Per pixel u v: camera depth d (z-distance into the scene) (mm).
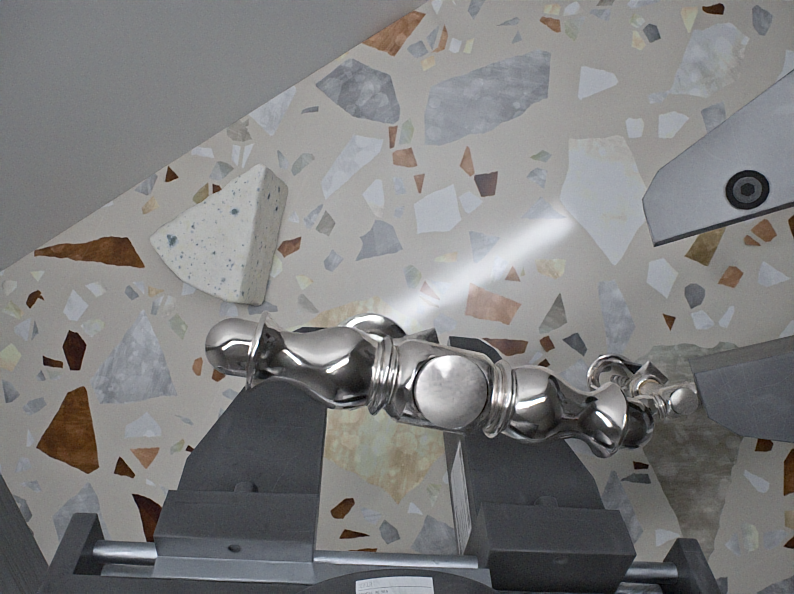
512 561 140
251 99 523
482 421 126
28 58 346
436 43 530
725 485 493
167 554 135
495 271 517
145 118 464
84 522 139
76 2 329
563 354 510
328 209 533
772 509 489
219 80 471
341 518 520
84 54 368
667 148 509
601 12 518
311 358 122
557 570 143
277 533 135
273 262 535
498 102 523
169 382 539
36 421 549
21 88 365
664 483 498
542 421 126
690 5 512
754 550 489
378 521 518
